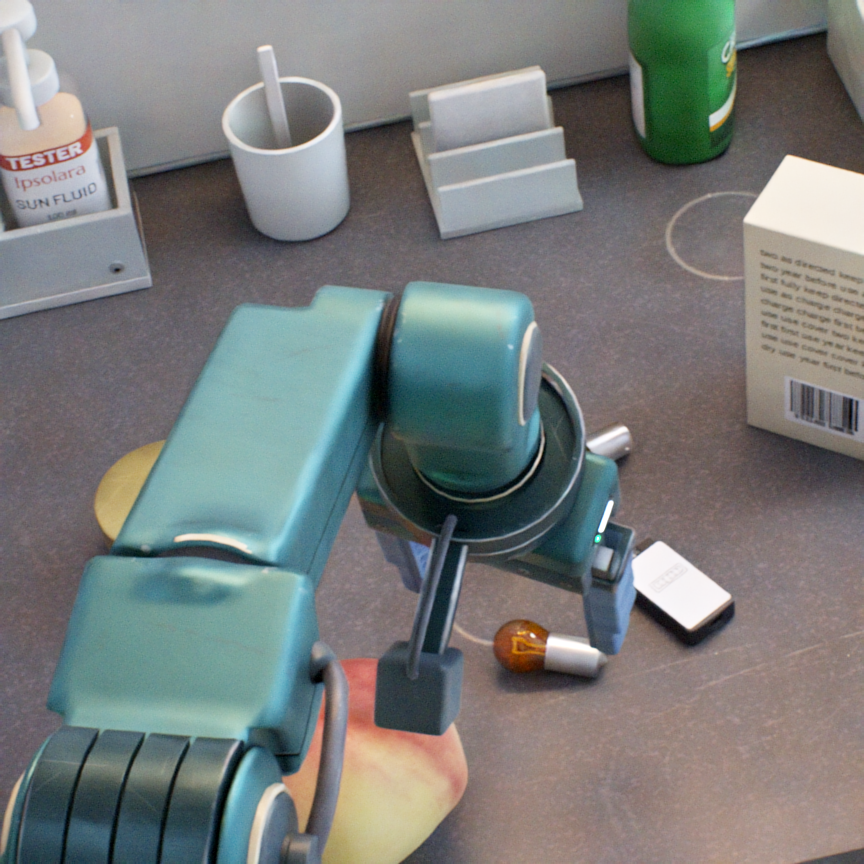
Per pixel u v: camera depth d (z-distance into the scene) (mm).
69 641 595
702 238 1173
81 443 1123
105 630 596
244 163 1168
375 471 775
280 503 629
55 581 1067
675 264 1163
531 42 1241
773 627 1008
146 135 1235
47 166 1137
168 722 576
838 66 1239
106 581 604
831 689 984
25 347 1171
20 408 1143
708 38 1151
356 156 1242
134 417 1131
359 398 686
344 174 1192
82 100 1211
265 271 1190
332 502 665
